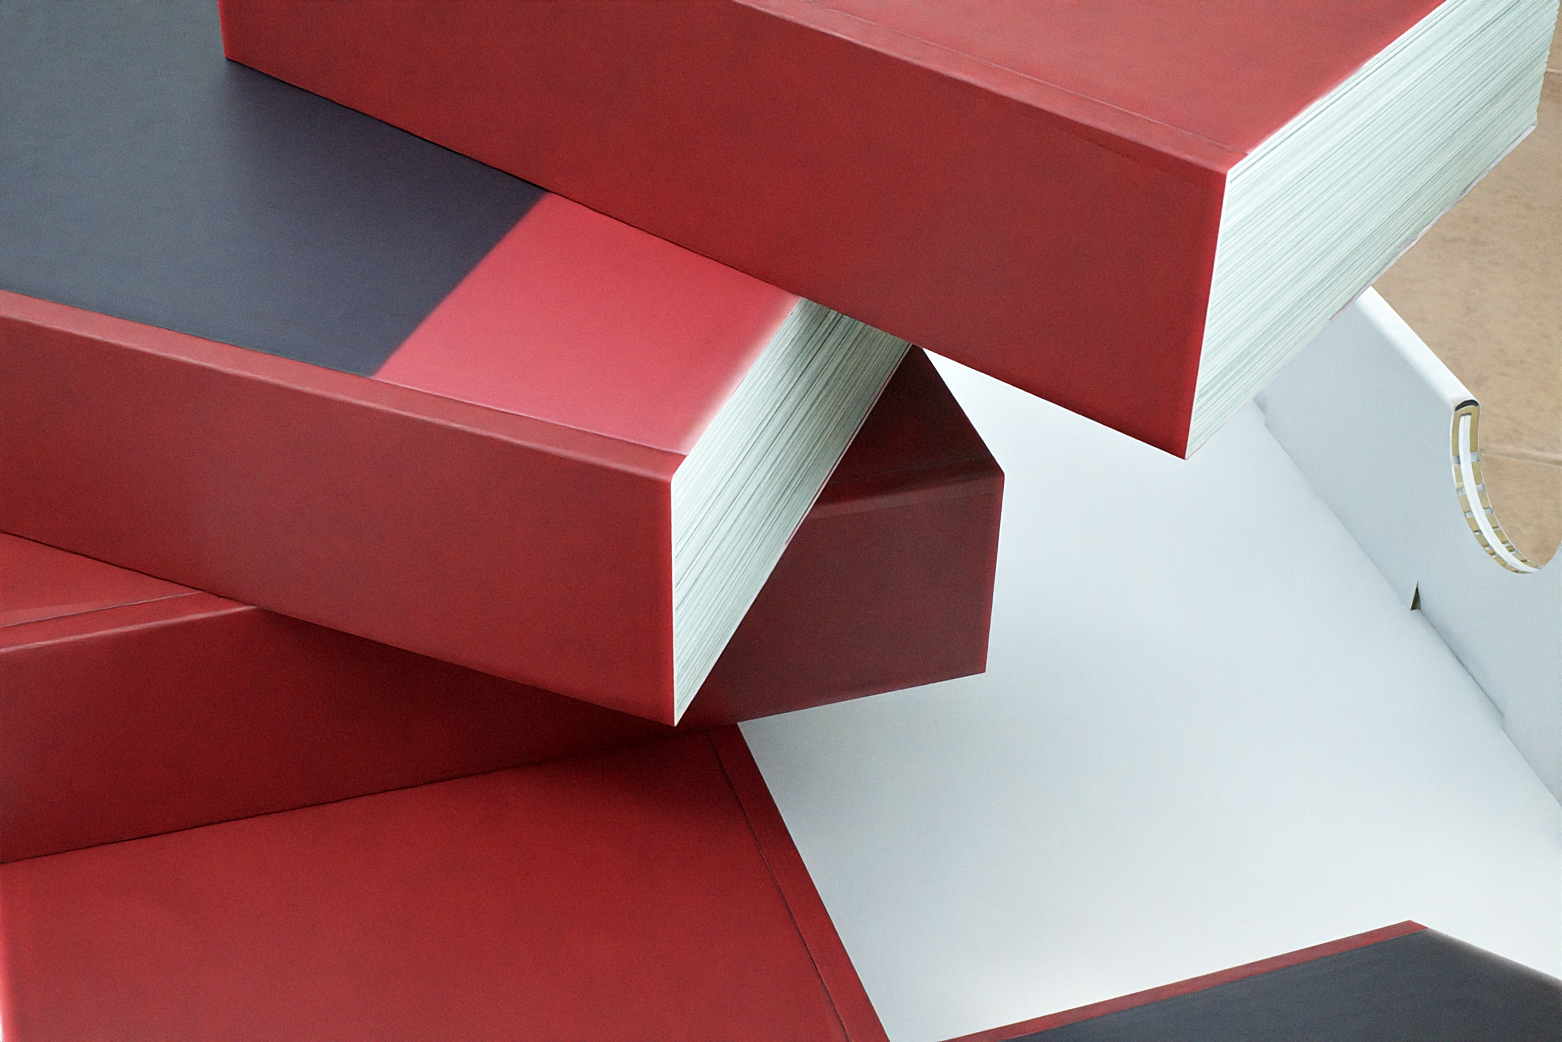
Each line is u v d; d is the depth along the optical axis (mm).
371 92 376
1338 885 423
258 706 357
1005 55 300
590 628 319
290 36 383
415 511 319
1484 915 417
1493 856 430
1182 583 497
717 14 317
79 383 331
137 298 332
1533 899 420
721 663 382
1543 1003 276
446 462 311
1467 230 1093
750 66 318
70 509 348
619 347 323
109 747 353
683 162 336
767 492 342
